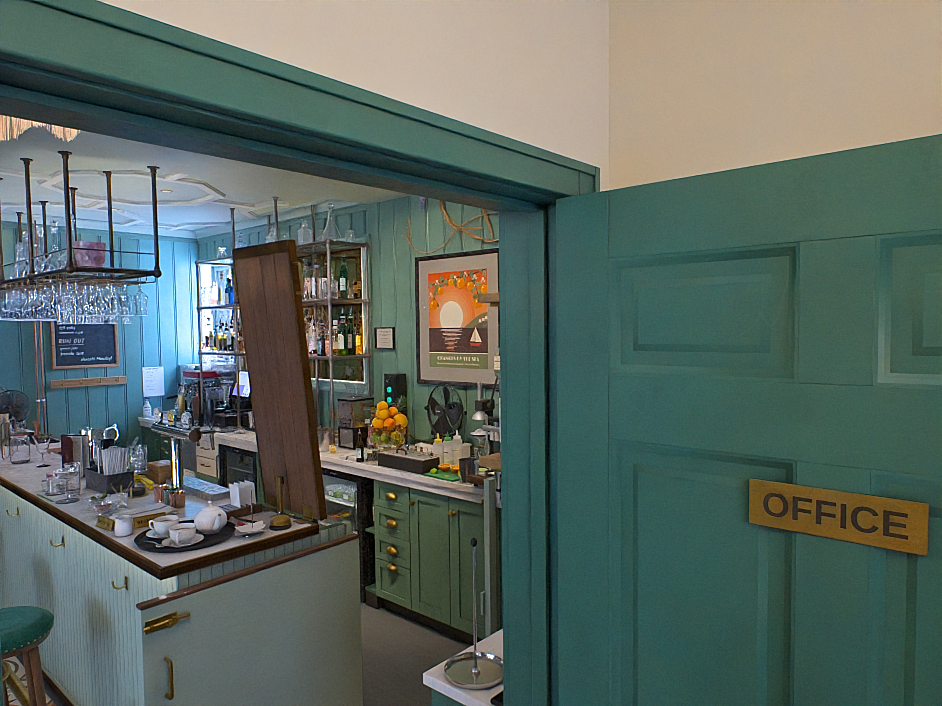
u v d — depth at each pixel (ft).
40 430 19.332
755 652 3.170
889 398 2.730
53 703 10.436
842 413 2.850
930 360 2.661
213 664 7.210
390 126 2.790
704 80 3.848
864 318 2.778
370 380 16.669
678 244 3.313
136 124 2.240
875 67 3.271
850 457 2.838
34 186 15.333
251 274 8.612
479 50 3.311
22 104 2.023
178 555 7.290
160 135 2.363
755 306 3.093
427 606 12.625
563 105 3.884
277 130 2.467
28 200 12.910
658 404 3.428
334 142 2.663
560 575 3.901
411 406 15.815
